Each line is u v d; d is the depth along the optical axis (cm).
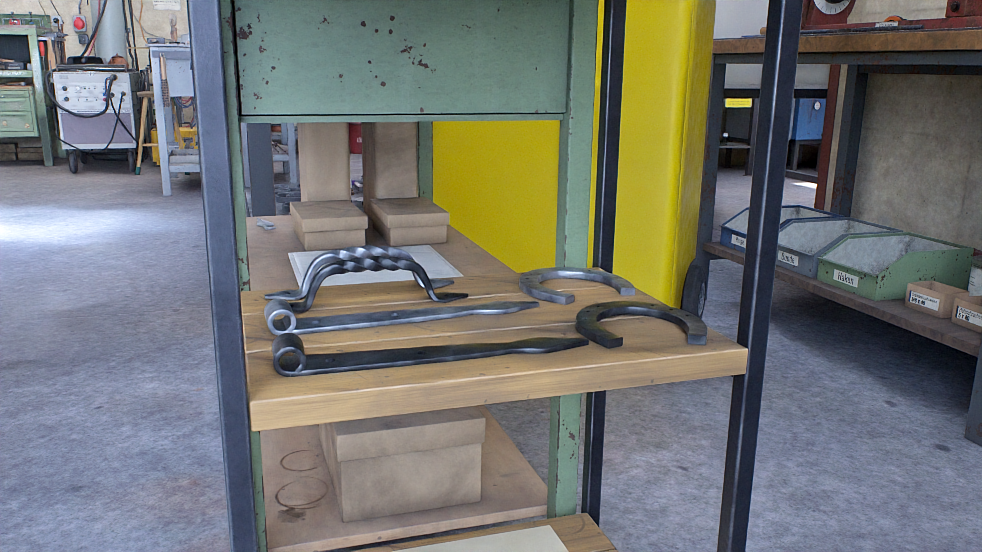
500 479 131.8
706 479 159.2
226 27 91.1
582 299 92.5
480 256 147.6
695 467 164.0
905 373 215.9
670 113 189.6
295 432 147.5
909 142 267.5
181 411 187.1
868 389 204.9
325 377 68.7
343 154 167.1
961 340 179.2
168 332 241.2
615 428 181.1
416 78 100.2
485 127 209.0
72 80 551.5
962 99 247.3
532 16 102.7
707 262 277.4
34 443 170.7
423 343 77.3
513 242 212.7
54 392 196.8
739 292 291.4
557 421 117.6
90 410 187.0
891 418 188.1
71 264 319.3
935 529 142.9
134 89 588.1
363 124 182.1
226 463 64.5
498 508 123.2
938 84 255.2
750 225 75.7
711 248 270.1
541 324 83.4
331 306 88.7
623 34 100.8
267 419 64.4
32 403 190.4
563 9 103.7
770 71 71.5
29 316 254.5
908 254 207.6
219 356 62.2
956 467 165.3
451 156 214.6
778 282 305.6
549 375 71.2
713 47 256.2
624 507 148.8
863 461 167.3
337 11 95.5
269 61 94.6
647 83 190.2
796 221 249.7
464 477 123.1
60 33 614.1
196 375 208.6
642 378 74.2
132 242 359.0
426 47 99.7
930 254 209.8
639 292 95.6
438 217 156.0
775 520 145.1
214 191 59.1
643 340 78.9
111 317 254.5
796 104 614.6
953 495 154.4
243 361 62.9
